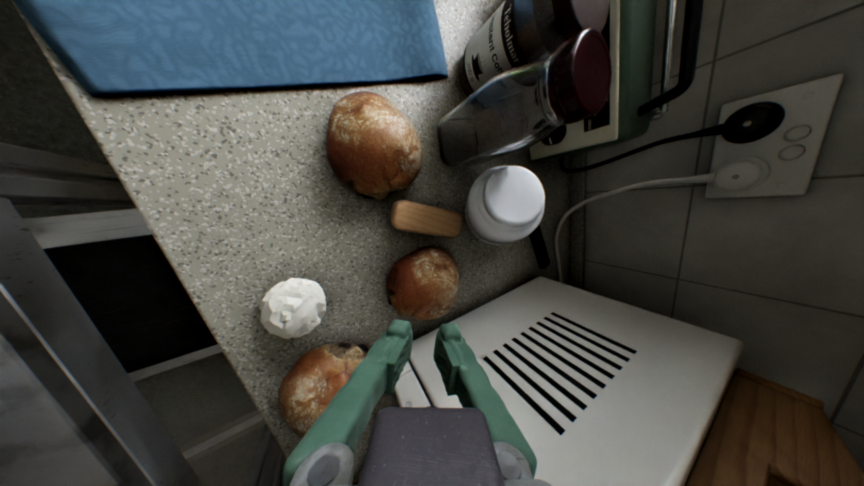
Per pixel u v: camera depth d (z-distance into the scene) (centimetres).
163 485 19.5
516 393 20.2
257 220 20.5
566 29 17.6
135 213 62.9
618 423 16.6
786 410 17.3
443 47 25.8
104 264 55.0
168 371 81.9
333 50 20.7
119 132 15.7
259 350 22.4
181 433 86.9
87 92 14.8
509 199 24.5
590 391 19.2
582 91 14.0
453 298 27.2
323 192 22.8
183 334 64.6
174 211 17.7
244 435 98.1
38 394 13.9
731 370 19.3
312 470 6.7
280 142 20.3
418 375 24.4
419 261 25.5
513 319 30.8
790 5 21.1
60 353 15.3
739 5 23.3
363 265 26.2
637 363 21.1
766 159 24.1
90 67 14.3
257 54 18.2
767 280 26.9
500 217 24.1
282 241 21.7
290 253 22.3
